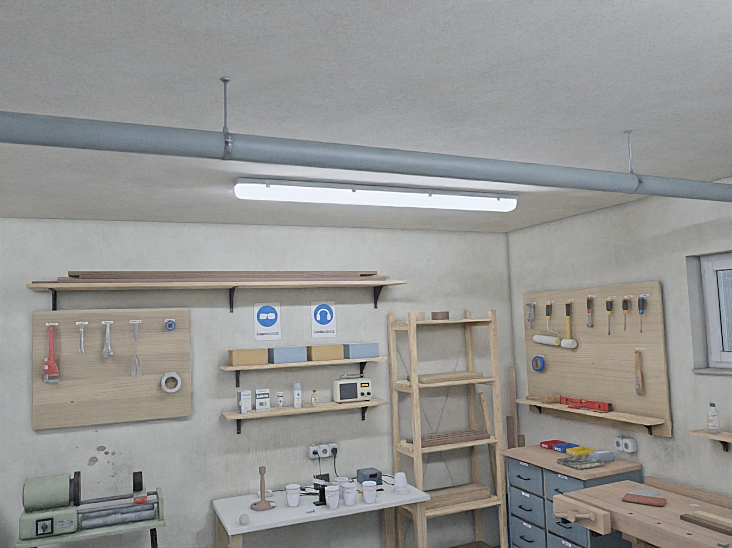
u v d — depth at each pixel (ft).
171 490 11.705
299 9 4.081
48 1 3.840
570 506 9.927
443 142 7.330
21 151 7.011
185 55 4.706
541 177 6.386
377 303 13.870
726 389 9.905
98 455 11.241
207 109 5.906
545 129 6.953
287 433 12.742
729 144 7.850
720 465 9.999
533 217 13.265
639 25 4.475
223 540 11.726
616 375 11.965
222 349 12.354
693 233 10.481
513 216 13.033
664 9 4.243
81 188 8.966
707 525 8.465
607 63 5.151
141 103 5.675
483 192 10.386
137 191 9.313
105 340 11.355
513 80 5.462
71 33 4.273
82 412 11.083
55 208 10.341
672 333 10.890
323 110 6.064
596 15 4.304
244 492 12.268
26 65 4.753
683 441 10.670
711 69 5.346
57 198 9.572
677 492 10.627
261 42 4.541
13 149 6.921
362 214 12.103
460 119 6.497
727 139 7.612
